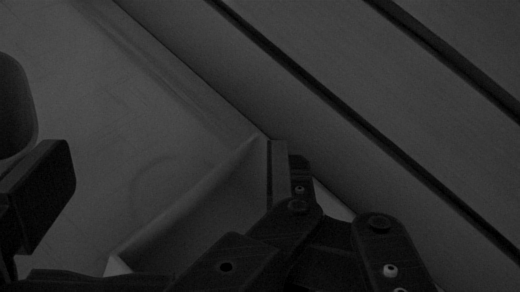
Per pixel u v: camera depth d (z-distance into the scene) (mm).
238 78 355
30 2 356
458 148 275
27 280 89
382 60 275
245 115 372
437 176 293
